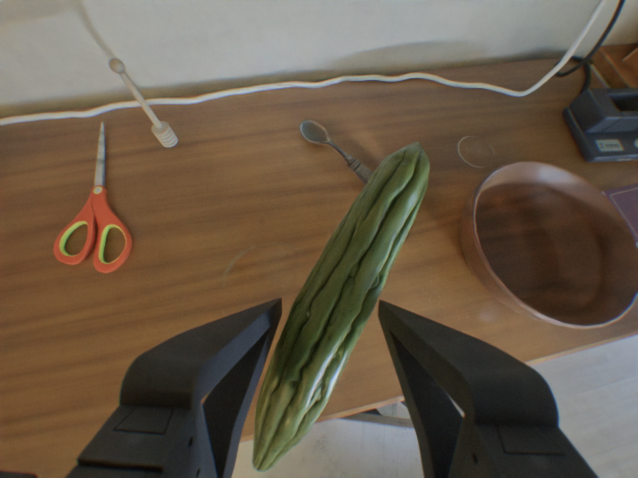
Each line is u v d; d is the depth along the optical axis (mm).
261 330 111
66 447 222
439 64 425
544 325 281
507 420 59
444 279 292
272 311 125
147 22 289
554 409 59
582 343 276
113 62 229
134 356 249
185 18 293
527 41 416
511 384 61
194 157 326
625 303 231
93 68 323
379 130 357
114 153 322
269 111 357
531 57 449
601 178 352
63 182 305
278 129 348
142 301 266
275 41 338
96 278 271
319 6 310
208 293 272
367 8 323
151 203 303
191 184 314
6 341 247
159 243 287
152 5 276
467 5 343
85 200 299
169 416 62
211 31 312
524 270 292
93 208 289
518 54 437
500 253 297
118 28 289
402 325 103
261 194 314
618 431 949
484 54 424
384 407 808
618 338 283
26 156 314
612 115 330
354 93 377
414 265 295
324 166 333
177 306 266
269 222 303
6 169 307
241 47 337
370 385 252
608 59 440
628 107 363
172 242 288
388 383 253
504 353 74
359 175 313
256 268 284
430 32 369
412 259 297
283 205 311
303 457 384
